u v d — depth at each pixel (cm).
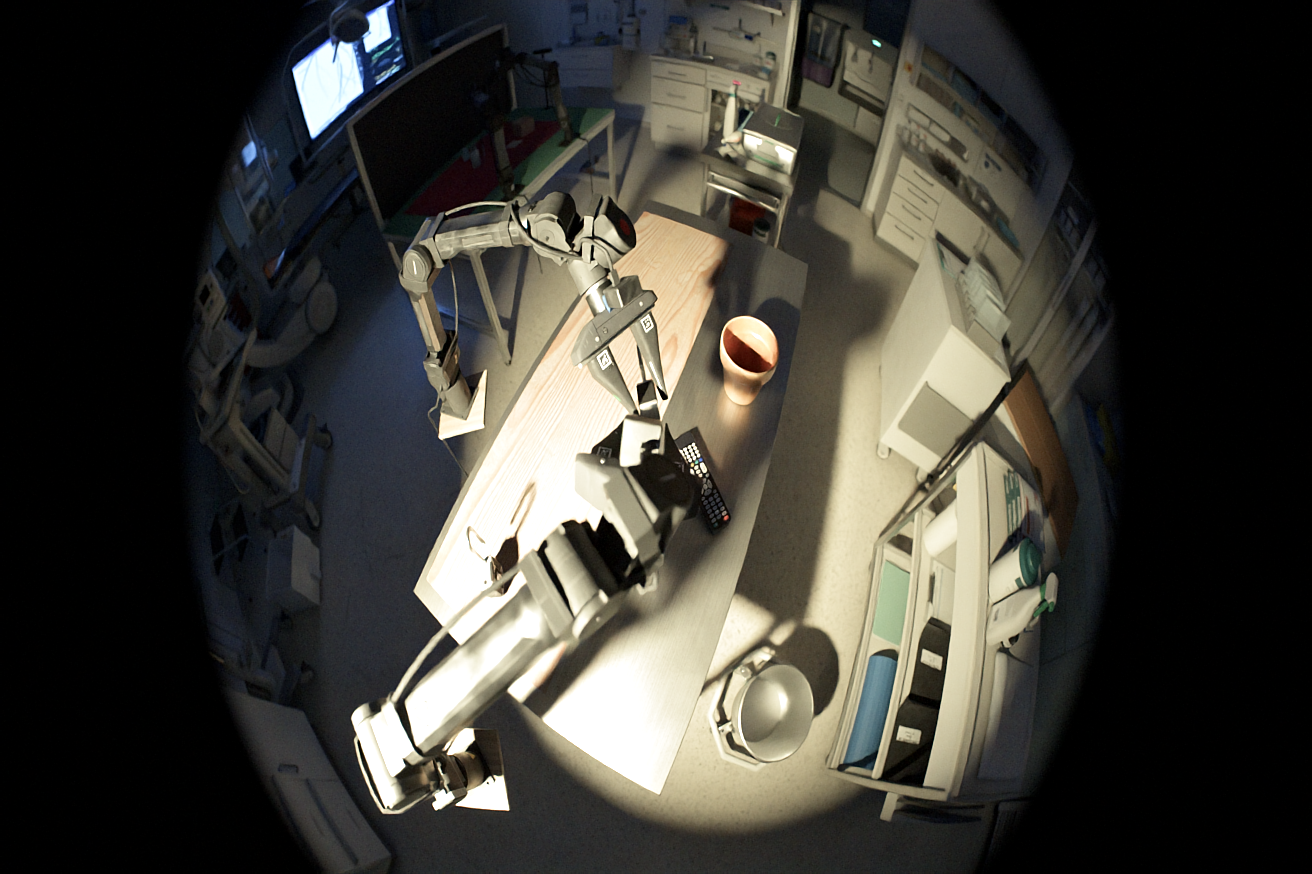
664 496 31.7
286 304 271.0
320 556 147.8
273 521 135.3
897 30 278.4
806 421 194.2
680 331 97.6
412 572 152.5
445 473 177.7
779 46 237.3
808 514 170.7
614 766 54.1
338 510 162.6
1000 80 117.6
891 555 142.1
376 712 21.8
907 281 262.5
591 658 63.2
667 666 62.8
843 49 355.7
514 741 123.2
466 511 74.8
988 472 78.5
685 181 304.9
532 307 230.3
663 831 108.4
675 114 295.0
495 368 208.4
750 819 109.1
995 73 117.7
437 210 168.4
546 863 97.9
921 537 111.8
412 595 147.3
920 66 160.4
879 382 208.4
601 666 62.6
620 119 374.5
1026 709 42.1
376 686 122.8
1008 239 176.3
